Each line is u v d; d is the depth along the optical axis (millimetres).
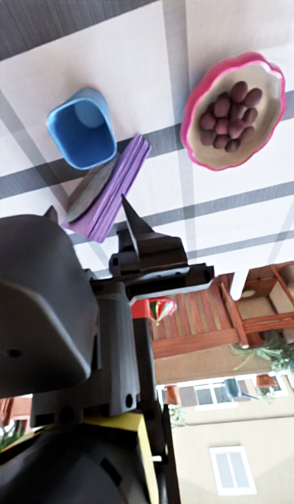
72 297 51
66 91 260
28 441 87
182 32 227
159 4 211
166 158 340
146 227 144
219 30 229
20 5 204
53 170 341
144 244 118
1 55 230
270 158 355
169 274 123
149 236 126
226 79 253
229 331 1059
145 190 385
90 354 57
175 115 291
